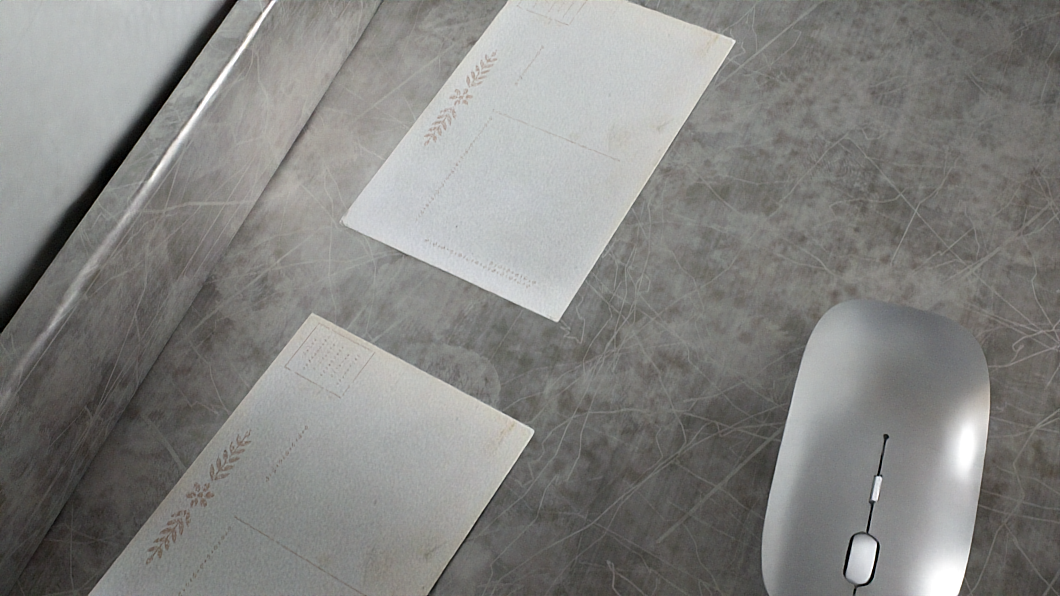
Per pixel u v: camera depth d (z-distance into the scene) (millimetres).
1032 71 465
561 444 398
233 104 420
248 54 420
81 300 373
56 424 379
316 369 417
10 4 354
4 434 357
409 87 481
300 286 436
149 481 401
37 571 387
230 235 444
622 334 418
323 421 407
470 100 475
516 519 386
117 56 406
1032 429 390
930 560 350
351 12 480
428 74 484
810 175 447
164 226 403
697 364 410
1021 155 445
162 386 419
